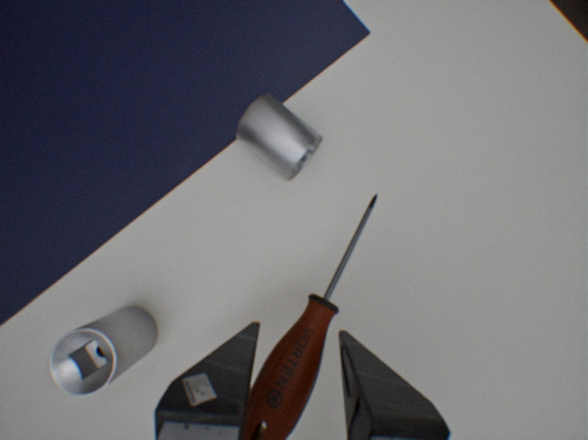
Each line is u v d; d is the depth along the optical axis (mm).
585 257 218
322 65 223
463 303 215
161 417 84
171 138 219
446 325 214
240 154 222
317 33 225
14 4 225
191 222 218
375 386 107
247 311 214
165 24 225
